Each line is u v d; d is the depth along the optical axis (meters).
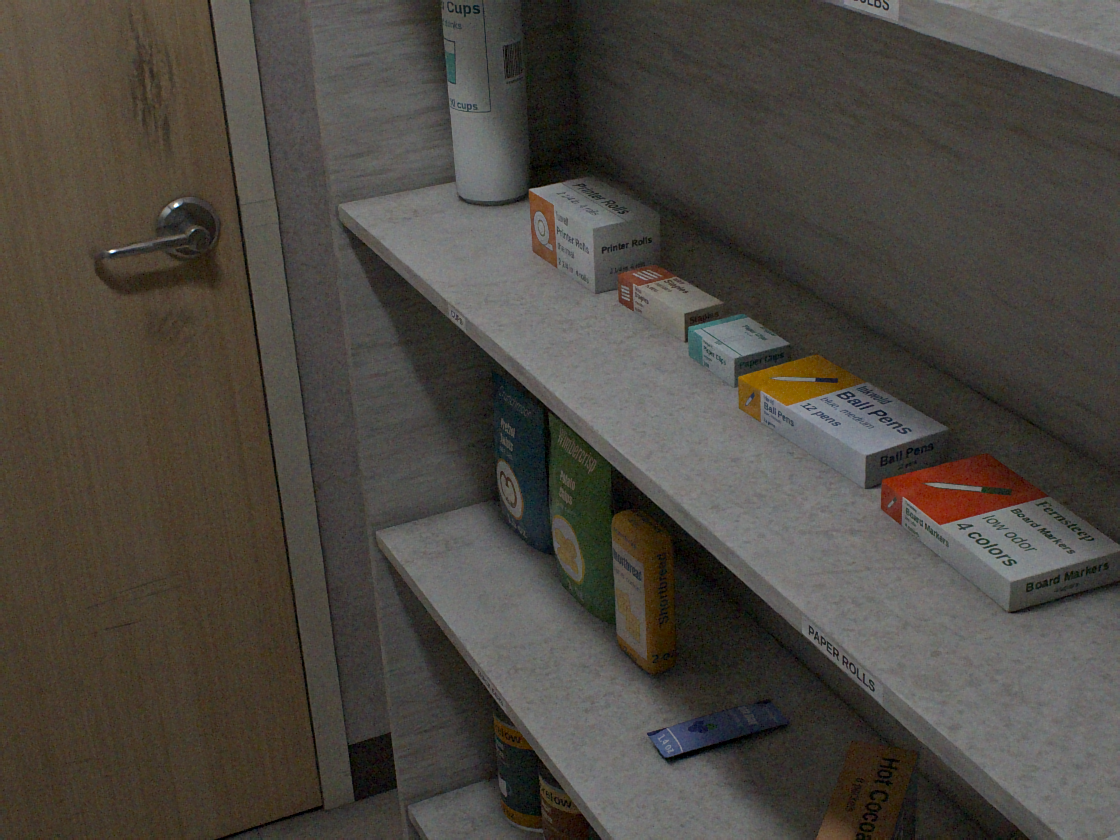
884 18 0.803
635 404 1.277
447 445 1.894
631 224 1.465
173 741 2.606
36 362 2.294
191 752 2.627
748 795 1.453
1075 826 0.830
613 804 1.452
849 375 1.241
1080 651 0.961
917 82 1.247
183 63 2.226
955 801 1.429
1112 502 1.108
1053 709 0.915
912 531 1.083
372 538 1.900
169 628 2.530
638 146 1.691
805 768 1.481
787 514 1.117
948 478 1.103
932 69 1.227
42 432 2.335
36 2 2.122
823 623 1.001
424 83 1.723
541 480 1.793
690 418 1.251
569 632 1.691
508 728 1.950
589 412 1.269
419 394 1.855
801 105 1.399
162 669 2.551
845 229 1.381
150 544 2.466
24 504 2.363
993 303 1.225
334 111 1.694
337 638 2.672
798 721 1.541
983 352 1.249
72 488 2.384
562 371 1.337
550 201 1.517
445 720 2.037
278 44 2.279
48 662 2.469
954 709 0.919
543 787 1.863
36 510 2.374
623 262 1.476
